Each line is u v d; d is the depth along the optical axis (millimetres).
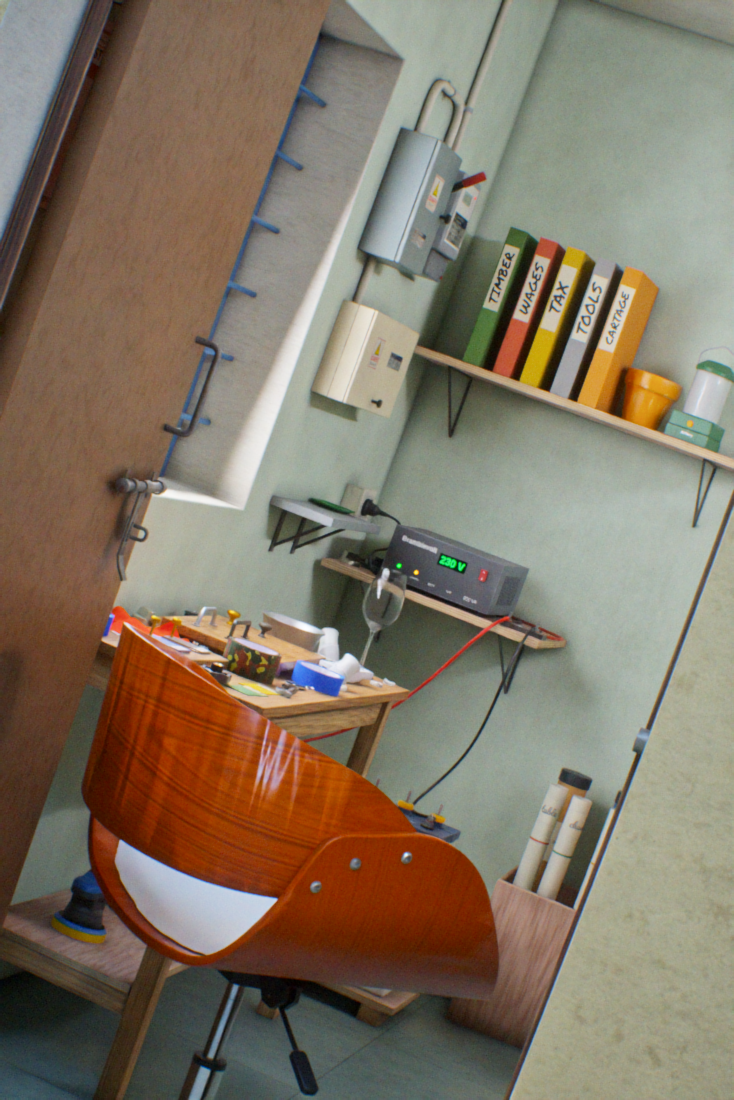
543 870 5208
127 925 2958
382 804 2756
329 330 4637
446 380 5450
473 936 2862
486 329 5149
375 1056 4561
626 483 5322
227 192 3301
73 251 2660
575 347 5091
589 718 5330
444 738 5426
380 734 4536
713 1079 2117
